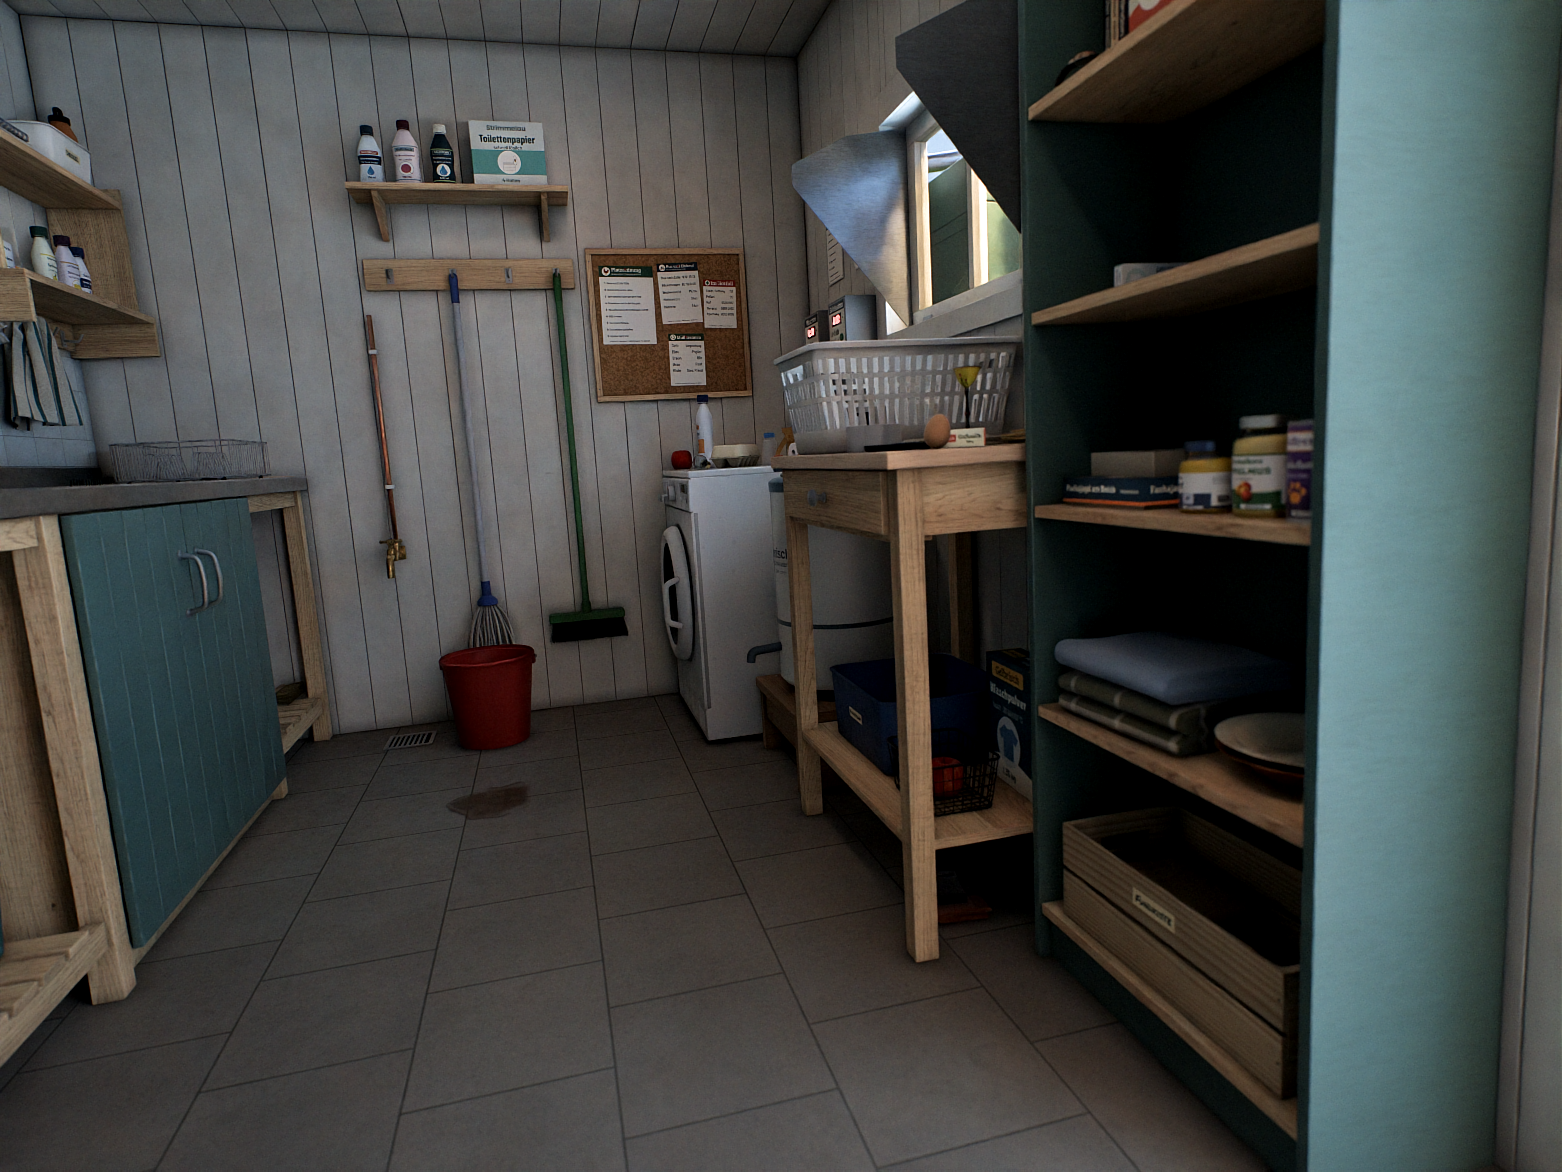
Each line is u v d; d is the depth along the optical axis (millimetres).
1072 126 1383
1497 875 1024
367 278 2993
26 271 2144
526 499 3225
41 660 1501
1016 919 1684
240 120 2866
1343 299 877
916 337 2440
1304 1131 1007
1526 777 1003
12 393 2377
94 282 2780
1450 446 932
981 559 2219
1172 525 1130
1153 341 1463
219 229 2888
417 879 1997
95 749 1575
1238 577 1376
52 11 2687
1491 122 895
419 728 3177
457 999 1535
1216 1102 1176
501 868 2026
